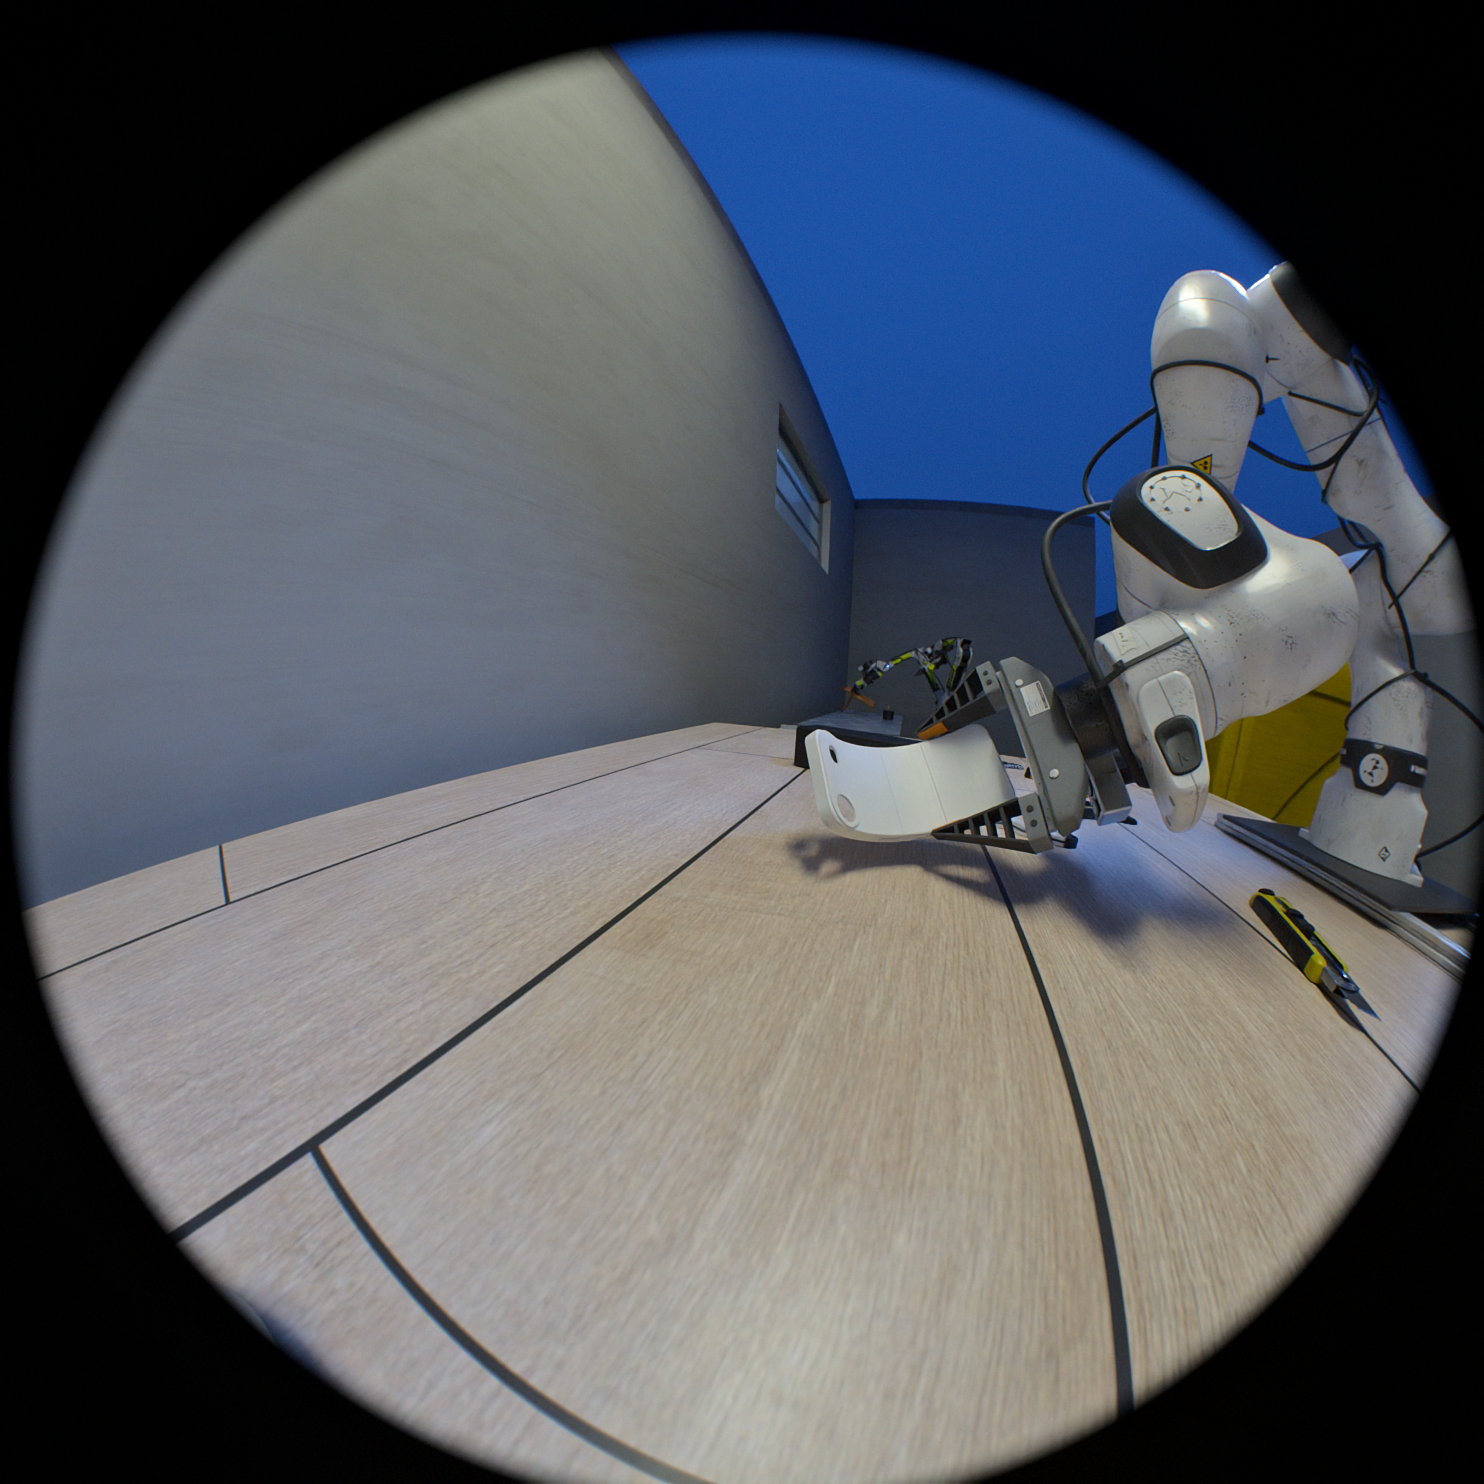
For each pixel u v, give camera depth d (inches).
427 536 16.29
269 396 5.83
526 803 14.72
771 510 61.40
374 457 11.89
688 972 6.62
